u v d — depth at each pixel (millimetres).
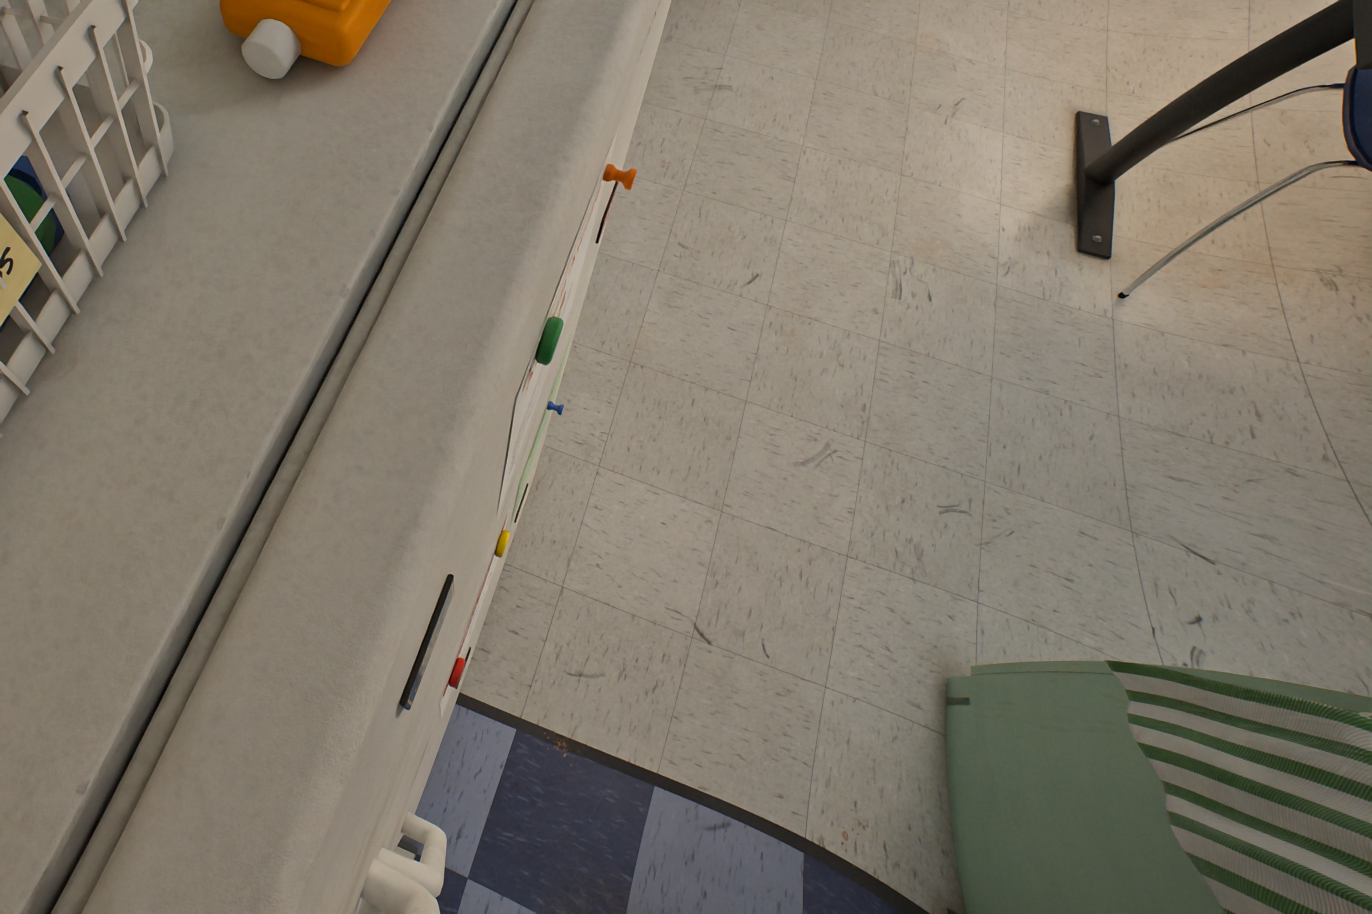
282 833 252
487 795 1656
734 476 1999
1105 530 1919
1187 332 2188
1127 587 1858
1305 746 1091
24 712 268
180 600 288
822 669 1769
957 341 2180
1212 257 2309
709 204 2423
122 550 296
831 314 2228
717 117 2598
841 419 2071
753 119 2592
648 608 1844
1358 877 1062
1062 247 2332
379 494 308
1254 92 2615
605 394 2114
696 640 1807
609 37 433
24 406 326
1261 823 1123
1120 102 2618
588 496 1977
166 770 263
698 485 1989
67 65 282
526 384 483
